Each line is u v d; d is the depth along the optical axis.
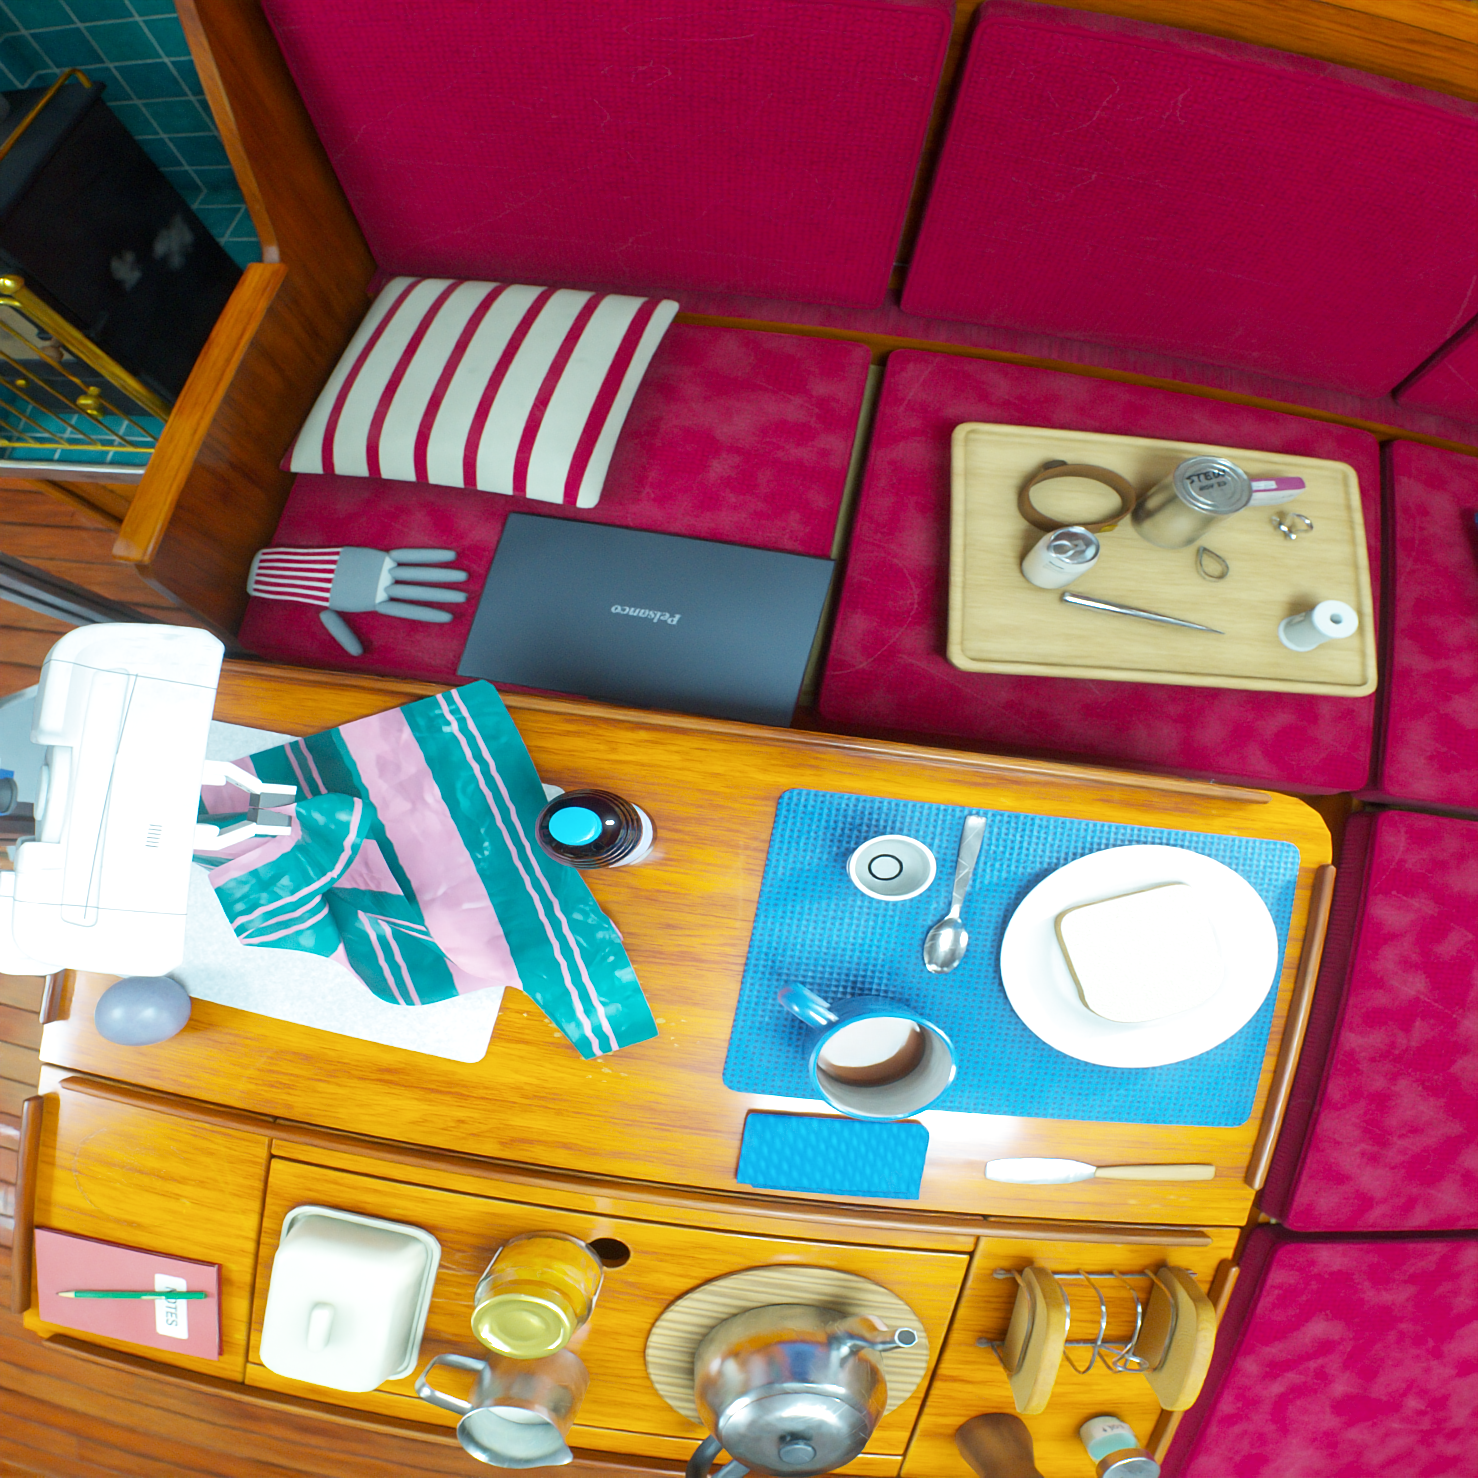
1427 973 0.946
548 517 0.992
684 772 0.687
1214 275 0.877
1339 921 1.008
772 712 0.982
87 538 1.488
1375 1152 0.915
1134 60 0.633
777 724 0.982
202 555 0.927
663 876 0.675
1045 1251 0.630
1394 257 0.790
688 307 1.066
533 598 0.988
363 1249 0.588
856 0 0.618
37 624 1.463
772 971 0.662
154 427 1.051
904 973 0.662
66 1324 0.601
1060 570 0.870
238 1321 0.615
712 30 0.661
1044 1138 0.644
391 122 0.796
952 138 0.766
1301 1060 0.998
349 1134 0.644
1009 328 1.055
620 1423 0.605
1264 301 0.901
